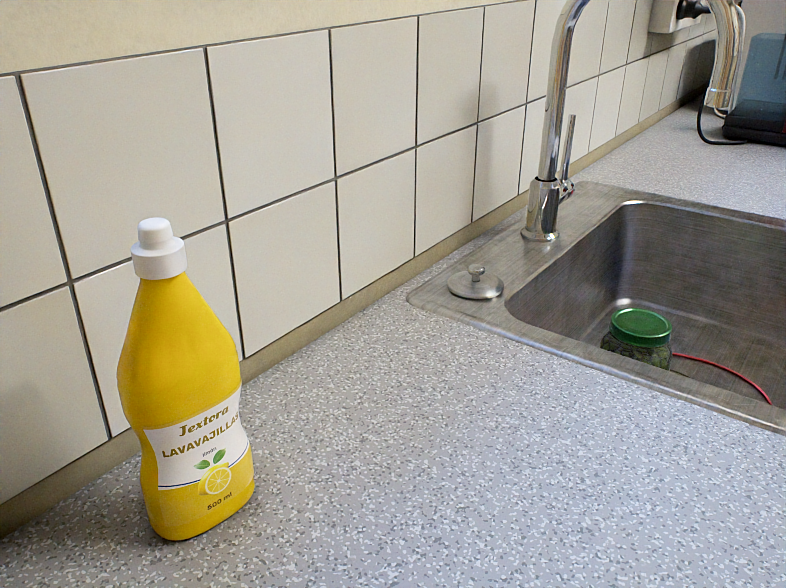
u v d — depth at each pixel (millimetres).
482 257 867
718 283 1033
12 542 460
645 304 1108
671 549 455
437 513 484
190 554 451
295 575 437
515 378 632
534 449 544
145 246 383
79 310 470
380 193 725
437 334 703
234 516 481
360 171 686
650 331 777
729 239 1003
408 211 781
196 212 529
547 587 428
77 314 471
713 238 1016
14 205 413
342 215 682
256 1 524
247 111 543
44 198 427
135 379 398
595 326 1047
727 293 1029
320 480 513
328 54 600
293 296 655
